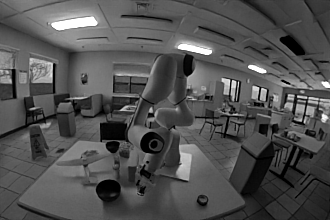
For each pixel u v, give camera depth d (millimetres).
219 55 4196
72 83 4678
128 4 1680
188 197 484
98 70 4782
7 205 458
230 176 1422
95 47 4109
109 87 5041
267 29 1582
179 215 384
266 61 3322
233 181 1320
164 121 677
